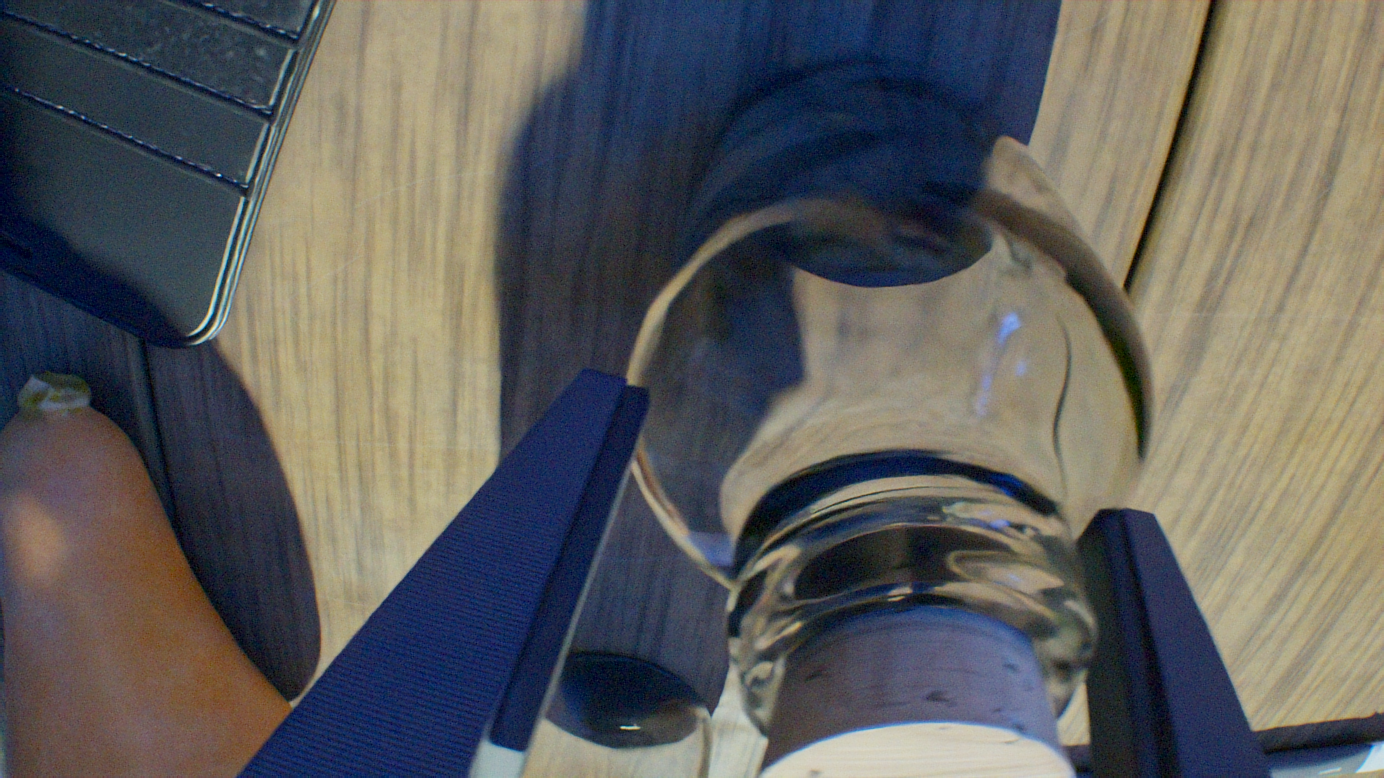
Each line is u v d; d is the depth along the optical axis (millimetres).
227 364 159
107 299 152
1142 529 68
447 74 128
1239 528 151
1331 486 144
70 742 149
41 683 149
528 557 54
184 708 159
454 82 129
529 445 62
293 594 188
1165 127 119
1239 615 162
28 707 150
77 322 159
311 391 160
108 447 156
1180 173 123
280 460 169
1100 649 61
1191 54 113
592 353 149
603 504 60
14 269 151
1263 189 121
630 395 69
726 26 120
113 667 152
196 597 170
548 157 133
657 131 129
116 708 151
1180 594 62
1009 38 116
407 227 141
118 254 147
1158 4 110
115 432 160
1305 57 109
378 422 161
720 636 178
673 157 131
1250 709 175
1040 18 114
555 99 129
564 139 132
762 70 123
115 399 167
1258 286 128
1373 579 154
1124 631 59
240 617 195
